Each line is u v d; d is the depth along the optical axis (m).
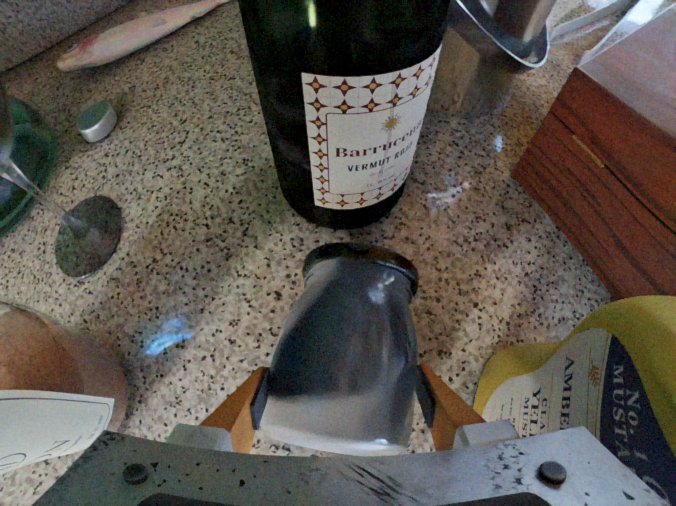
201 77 0.305
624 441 0.074
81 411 0.141
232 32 0.333
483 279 0.224
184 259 0.235
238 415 0.112
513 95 0.289
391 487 0.066
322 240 0.238
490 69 0.224
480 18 0.185
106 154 0.276
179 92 0.299
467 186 0.251
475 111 0.268
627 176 0.160
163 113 0.289
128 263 0.236
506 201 0.246
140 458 0.072
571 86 0.162
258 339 0.214
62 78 0.330
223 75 0.304
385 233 0.238
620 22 0.320
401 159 0.184
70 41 0.360
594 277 0.221
